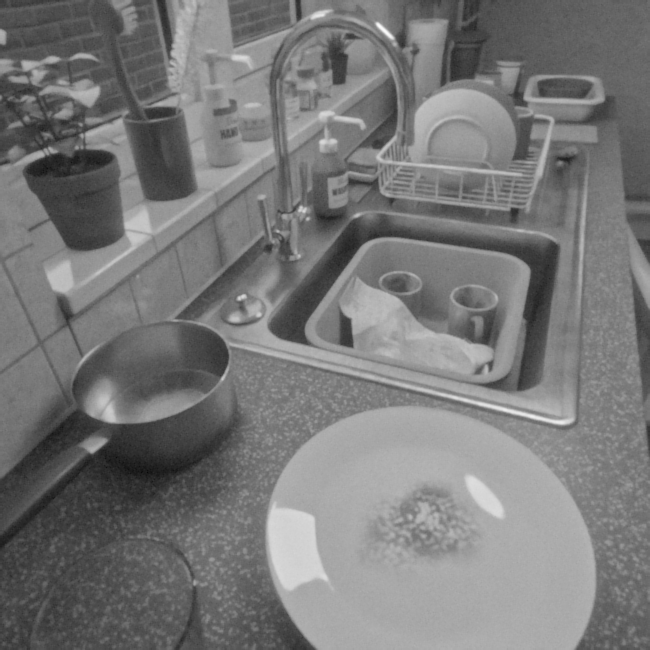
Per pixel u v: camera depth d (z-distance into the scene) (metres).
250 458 0.550
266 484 0.523
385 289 0.942
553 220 0.972
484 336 0.908
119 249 0.639
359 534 0.447
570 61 2.361
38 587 0.450
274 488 0.470
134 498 0.516
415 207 1.042
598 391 0.608
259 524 0.487
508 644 0.370
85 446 0.475
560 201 1.036
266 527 0.439
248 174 0.858
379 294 0.913
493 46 2.440
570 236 0.906
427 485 0.483
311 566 0.422
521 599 0.398
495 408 0.588
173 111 0.749
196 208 0.744
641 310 1.277
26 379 0.550
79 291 0.577
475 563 0.423
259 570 0.452
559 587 0.398
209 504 0.507
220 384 0.532
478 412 0.589
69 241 0.633
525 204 1.033
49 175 0.617
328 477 0.492
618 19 2.218
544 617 0.382
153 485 0.528
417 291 0.936
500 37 2.410
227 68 1.025
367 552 0.433
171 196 0.749
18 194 0.668
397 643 0.375
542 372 0.651
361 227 1.034
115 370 0.614
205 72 0.965
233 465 0.543
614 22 2.228
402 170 1.208
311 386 0.634
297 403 0.612
